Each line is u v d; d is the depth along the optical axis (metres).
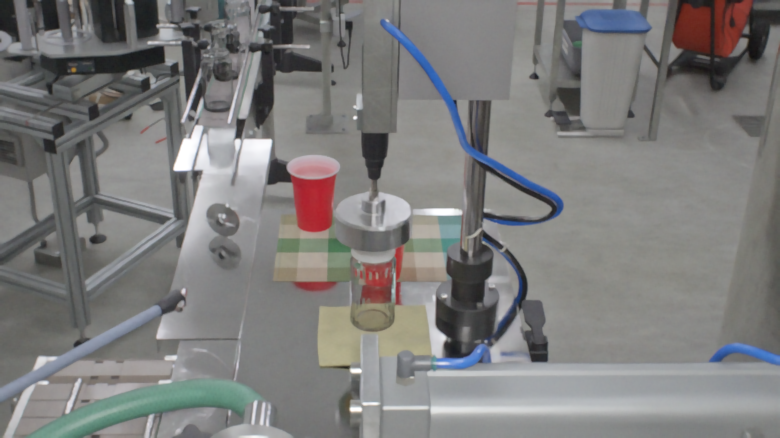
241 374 1.558
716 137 4.463
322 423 1.464
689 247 3.635
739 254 2.404
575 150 4.318
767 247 2.194
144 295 3.297
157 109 4.576
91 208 3.515
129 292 3.310
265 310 1.708
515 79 5.014
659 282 3.429
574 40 4.906
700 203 3.926
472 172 1.587
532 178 4.082
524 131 4.477
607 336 3.153
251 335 1.646
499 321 1.694
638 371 1.008
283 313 1.702
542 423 0.965
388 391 0.968
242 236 1.918
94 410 1.025
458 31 1.418
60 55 2.711
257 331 1.656
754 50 5.228
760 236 2.233
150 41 2.808
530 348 1.636
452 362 0.970
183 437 1.238
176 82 3.161
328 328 1.660
